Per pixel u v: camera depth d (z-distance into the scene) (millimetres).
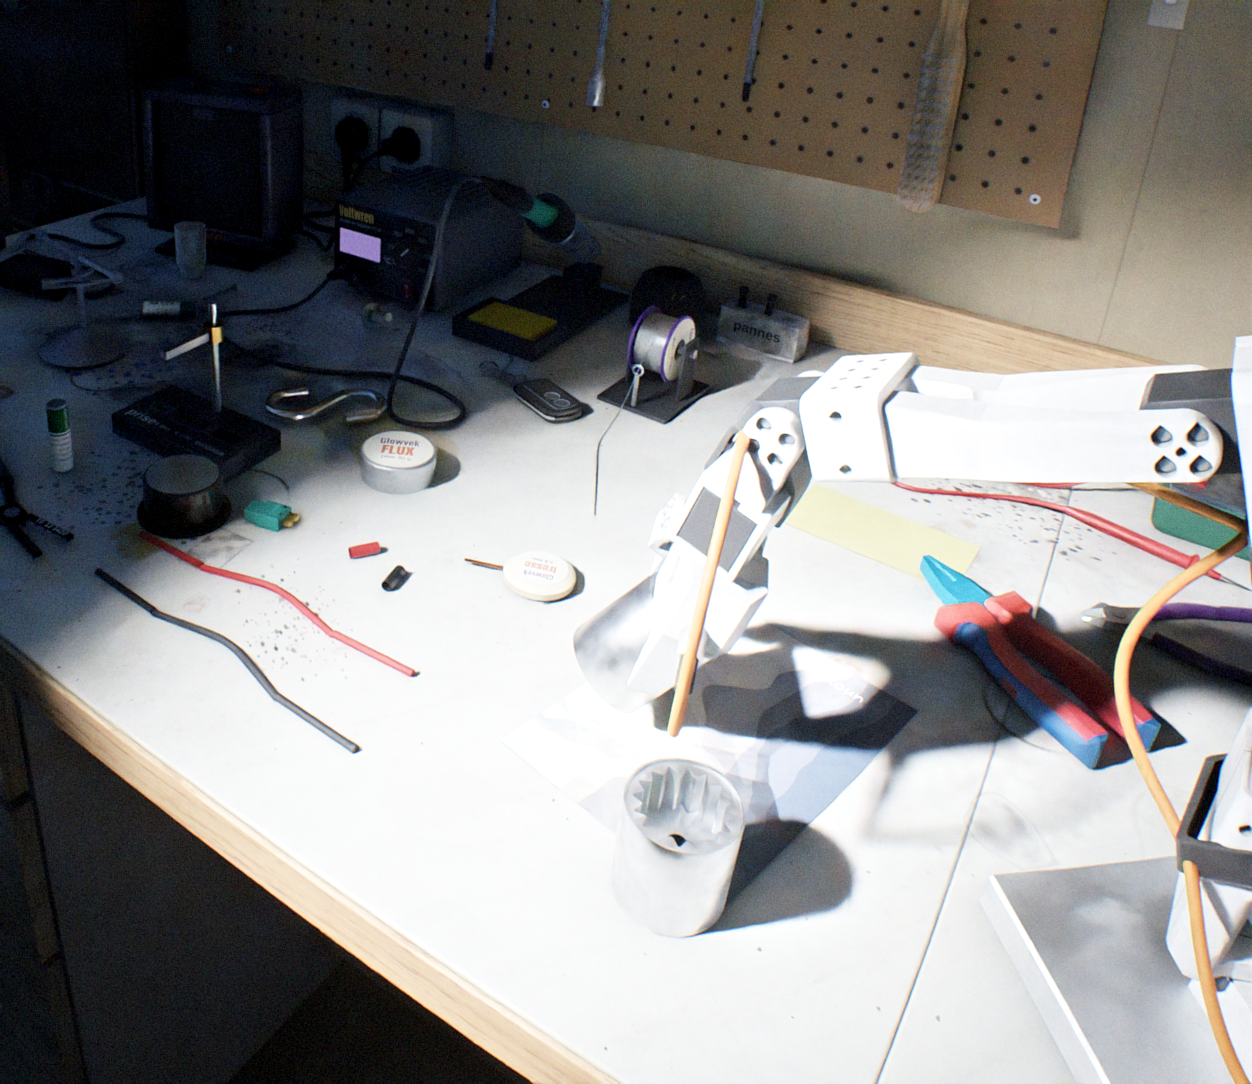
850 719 514
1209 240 745
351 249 1007
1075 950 371
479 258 1003
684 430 788
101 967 815
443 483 714
